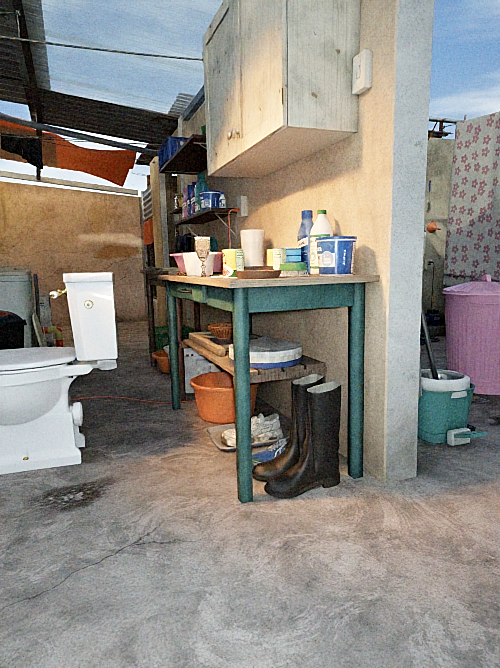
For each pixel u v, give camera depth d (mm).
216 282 1528
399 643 992
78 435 2079
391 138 1510
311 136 1708
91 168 5610
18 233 6150
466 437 1899
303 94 1576
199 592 1152
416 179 1561
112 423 2393
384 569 1222
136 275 6766
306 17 1546
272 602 1113
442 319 4923
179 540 1366
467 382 1984
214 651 981
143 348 4547
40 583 1205
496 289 2638
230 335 2375
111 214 6535
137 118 4258
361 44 1622
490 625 1039
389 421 1653
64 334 5636
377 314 1641
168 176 5157
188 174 3640
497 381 2730
